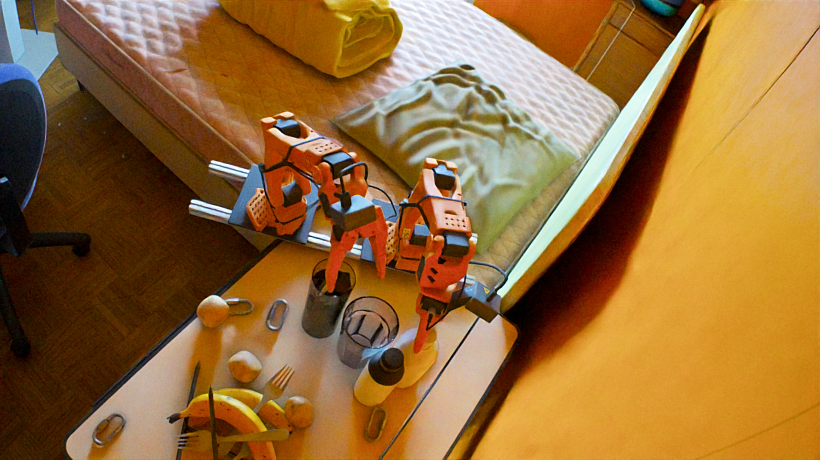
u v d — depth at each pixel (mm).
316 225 991
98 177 1764
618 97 2443
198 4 1684
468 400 867
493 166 1507
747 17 999
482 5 2996
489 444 780
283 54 1649
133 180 1804
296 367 817
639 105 1109
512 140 1612
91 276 1547
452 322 951
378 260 711
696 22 1453
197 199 1841
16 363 1304
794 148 423
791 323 279
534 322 1174
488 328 965
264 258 916
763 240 386
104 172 1784
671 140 1043
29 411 1243
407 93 1575
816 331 248
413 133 1492
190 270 1672
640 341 512
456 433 826
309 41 1569
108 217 1687
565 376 674
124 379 720
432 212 727
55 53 2035
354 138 1478
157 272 1631
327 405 795
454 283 712
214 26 1640
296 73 1604
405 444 792
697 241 540
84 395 1331
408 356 756
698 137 828
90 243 1610
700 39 1581
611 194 1368
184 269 1668
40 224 1585
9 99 917
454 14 2109
